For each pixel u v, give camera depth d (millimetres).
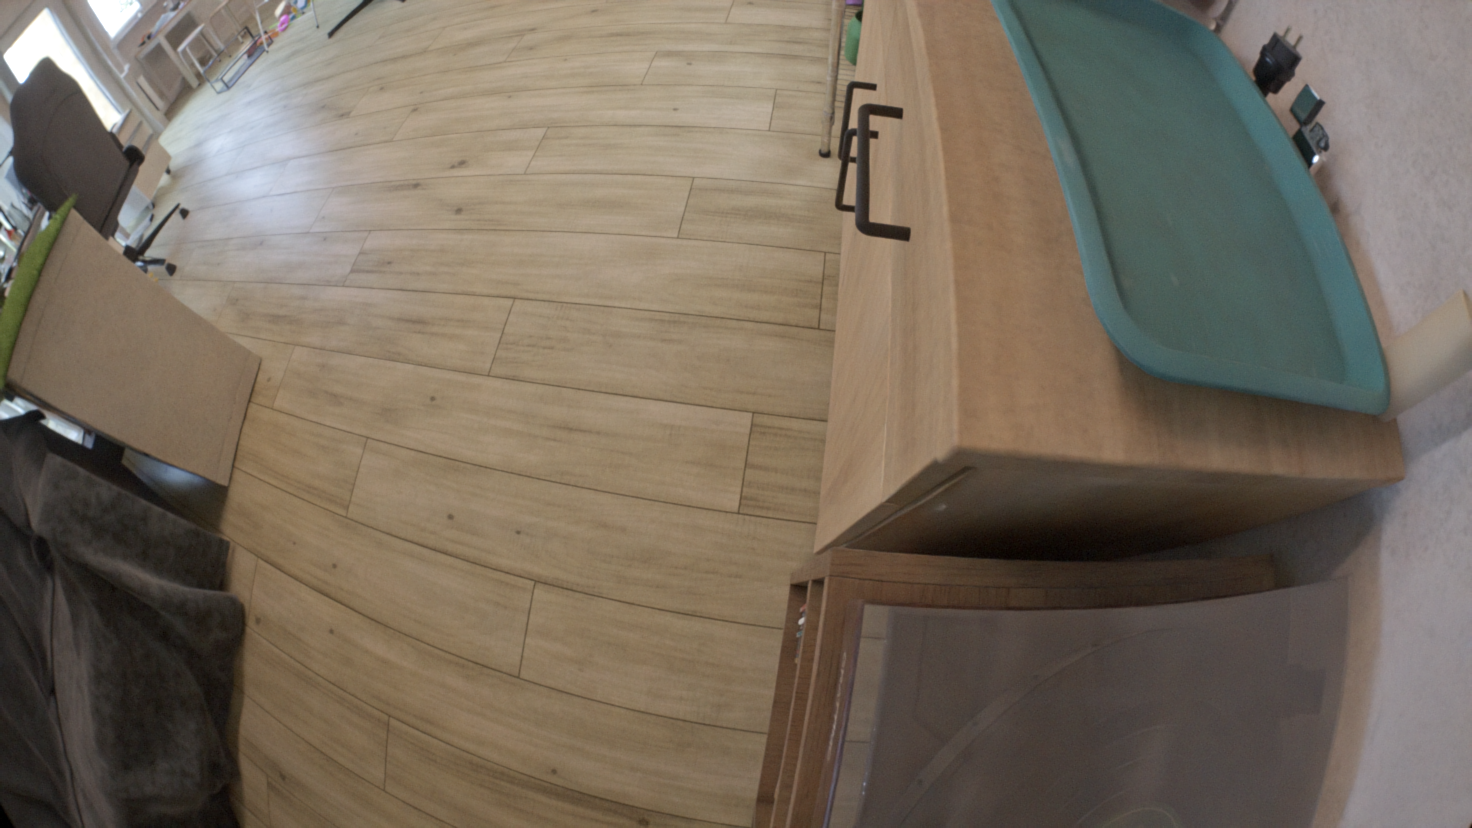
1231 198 229
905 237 327
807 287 1097
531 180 1270
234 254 1301
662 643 832
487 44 1610
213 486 955
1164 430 180
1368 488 183
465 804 692
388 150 1399
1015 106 259
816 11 1558
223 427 949
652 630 842
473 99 1458
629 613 855
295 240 1280
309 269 1220
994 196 230
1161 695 179
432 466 972
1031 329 201
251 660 774
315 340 1116
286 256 1256
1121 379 190
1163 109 261
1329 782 118
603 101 1386
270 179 1448
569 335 1077
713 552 894
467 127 1396
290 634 813
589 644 833
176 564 679
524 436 992
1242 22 308
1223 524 303
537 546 905
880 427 365
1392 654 116
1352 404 144
